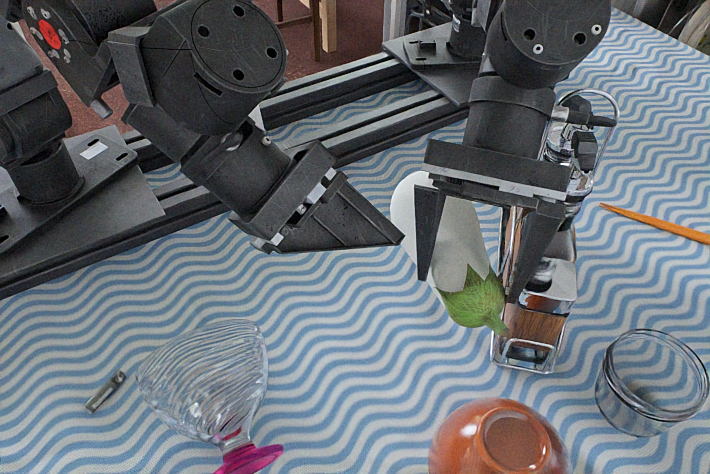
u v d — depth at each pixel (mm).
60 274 610
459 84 800
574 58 328
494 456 436
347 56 2416
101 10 342
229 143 341
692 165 763
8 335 563
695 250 659
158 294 601
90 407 504
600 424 513
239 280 616
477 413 464
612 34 1001
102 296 598
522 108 398
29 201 611
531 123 401
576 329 582
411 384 536
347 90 833
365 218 433
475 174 400
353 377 540
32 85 513
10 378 532
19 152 532
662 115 839
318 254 643
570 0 327
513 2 329
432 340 570
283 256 640
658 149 784
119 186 644
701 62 943
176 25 297
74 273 618
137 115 367
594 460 491
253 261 634
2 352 550
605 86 888
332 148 712
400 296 606
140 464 481
